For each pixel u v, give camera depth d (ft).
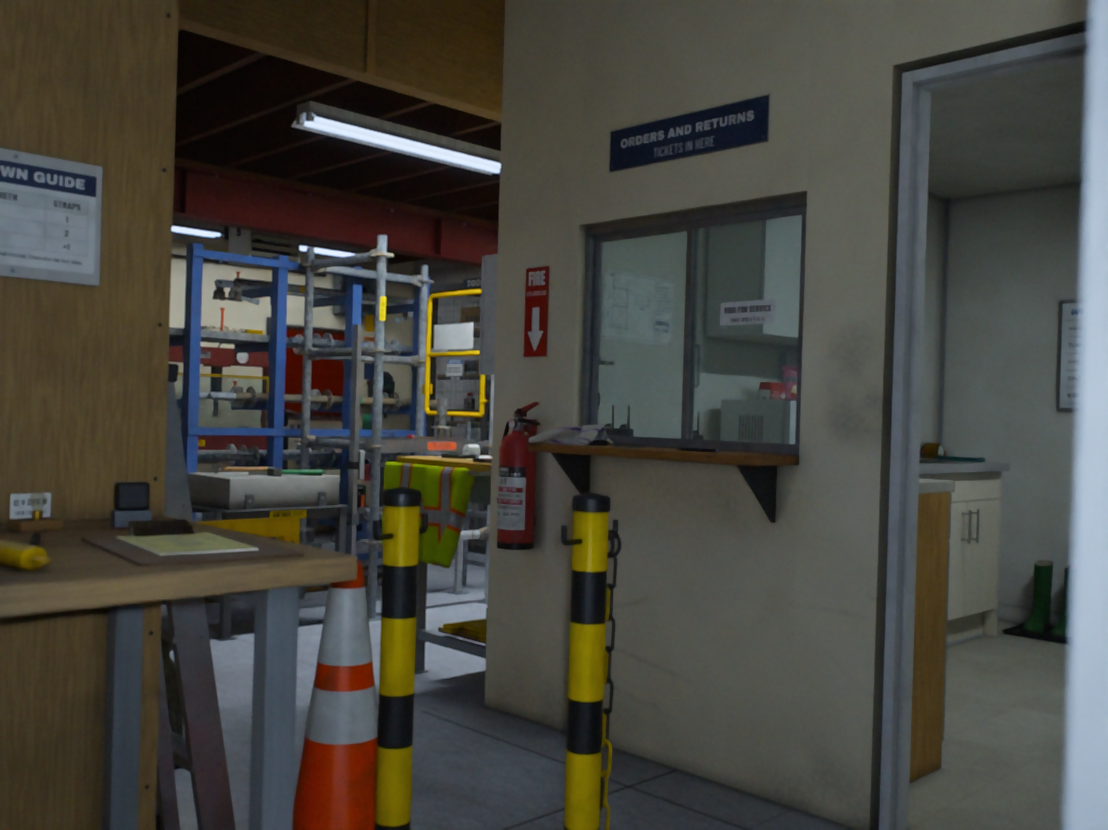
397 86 14.151
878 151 9.199
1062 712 13.227
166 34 6.420
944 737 12.014
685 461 10.665
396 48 13.972
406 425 32.432
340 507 17.333
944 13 8.792
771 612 9.899
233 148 19.173
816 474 9.581
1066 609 18.030
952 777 10.651
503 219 12.730
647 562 11.001
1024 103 14.185
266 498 16.520
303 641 16.012
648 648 10.969
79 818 6.164
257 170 21.500
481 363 13.239
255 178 19.973
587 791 5.788
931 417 20.152
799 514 9.701
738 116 10.262
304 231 20.988
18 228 5.840
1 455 5.819
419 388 21.300
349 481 17.606
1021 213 19.338
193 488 16.949
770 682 9.892
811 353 9.642
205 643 7.657
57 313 6.010
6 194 5.793
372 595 17.816
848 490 9.347
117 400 6.263
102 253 6.180
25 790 5.950
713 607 10.381
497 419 12.741
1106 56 1.515
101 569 4.332
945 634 10.936
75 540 5.208
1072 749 1.531
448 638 13.815
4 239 5.791
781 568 9.829
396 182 22.318
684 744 10.608
